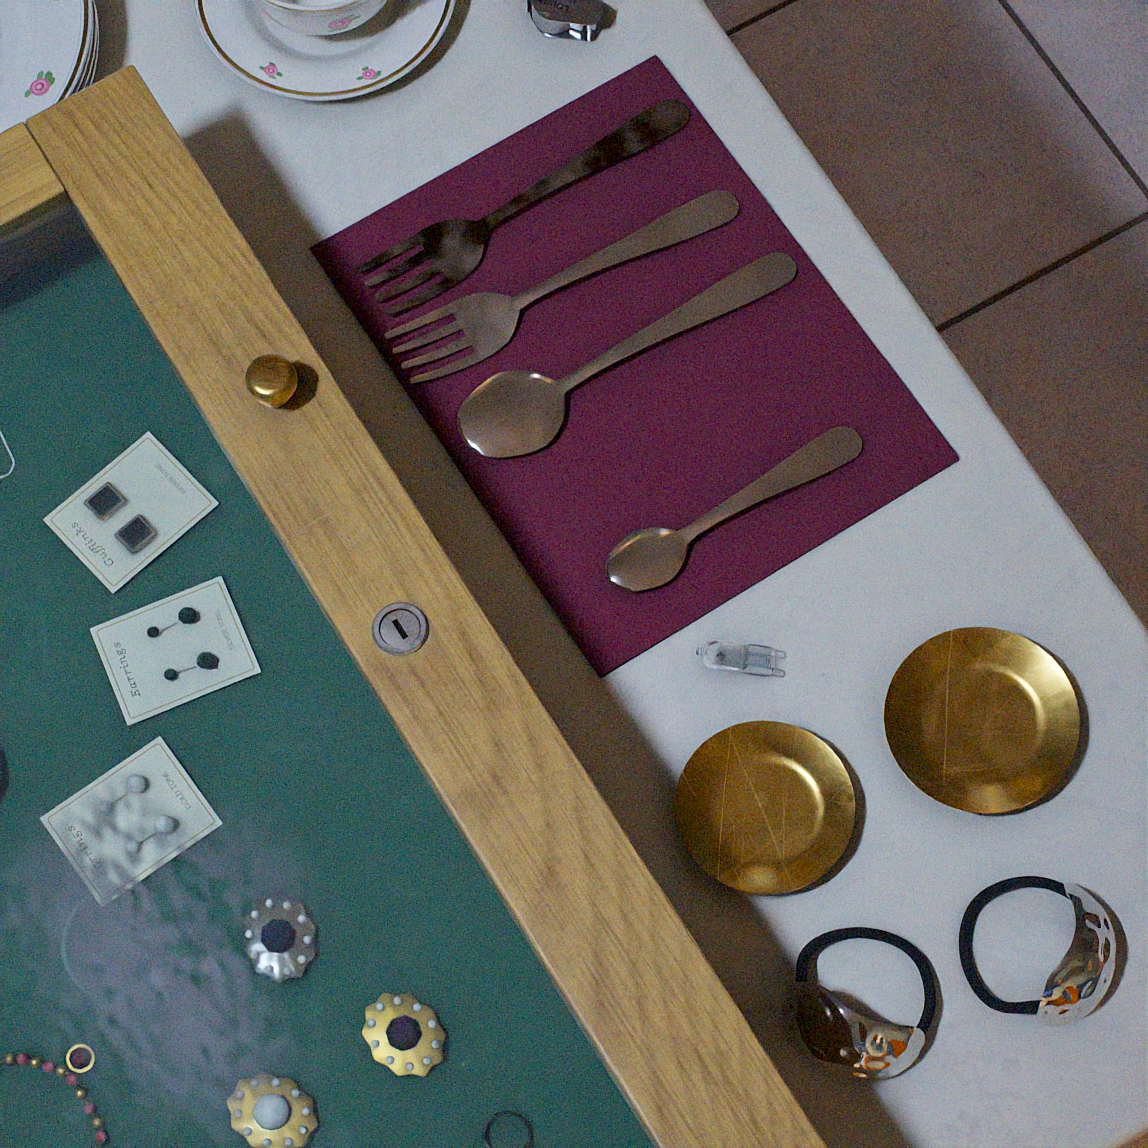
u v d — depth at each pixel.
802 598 1.248
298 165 1.329
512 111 1.339
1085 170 2.155
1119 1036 1.175
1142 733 1.223
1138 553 2.041
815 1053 1.159
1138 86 2.182
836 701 1.230
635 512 1.261
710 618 1.245
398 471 1.272
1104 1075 1.169
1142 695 1.230
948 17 2.206
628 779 1.218
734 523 1.258
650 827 1.210
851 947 1.190
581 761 1.222
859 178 2.155
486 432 1.264
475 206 1.318
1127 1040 1.175
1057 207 2.144
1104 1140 1.160
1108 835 1.207
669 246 1.310
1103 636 1.240
